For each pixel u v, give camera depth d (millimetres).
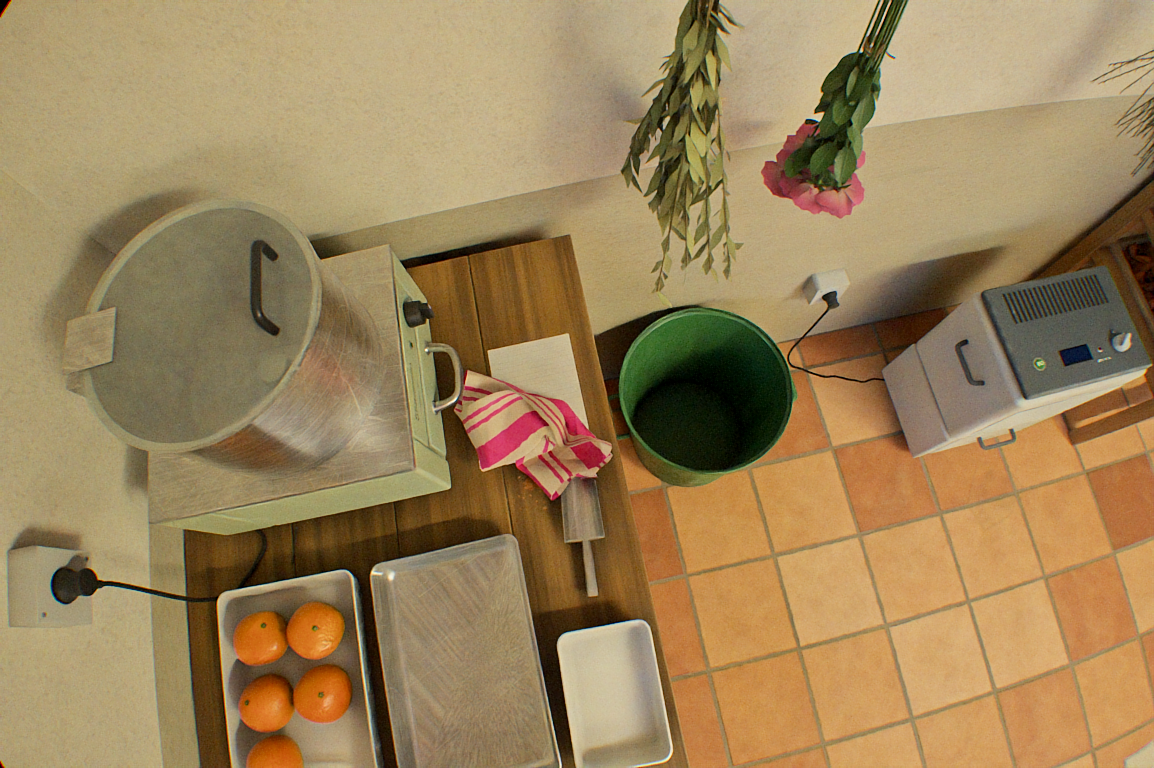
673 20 664
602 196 956
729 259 758
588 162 872
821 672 1539
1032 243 1495
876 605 1583
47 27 470
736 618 1593
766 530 1660
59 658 573
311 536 833
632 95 764
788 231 1189
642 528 1675
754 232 1165
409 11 584
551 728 706
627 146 856
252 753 688
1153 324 1365
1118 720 1440
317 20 567
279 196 793
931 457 1697
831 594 1599
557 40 660
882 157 1005
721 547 1650
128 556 724
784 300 1523
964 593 1580
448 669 769
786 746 1488
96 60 528
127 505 744
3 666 492
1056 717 1461
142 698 682
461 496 842
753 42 716
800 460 1713
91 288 748
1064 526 1615
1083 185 1234
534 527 824
